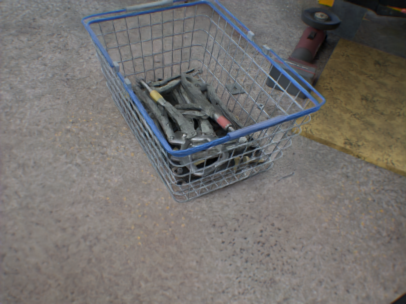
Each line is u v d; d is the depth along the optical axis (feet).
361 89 3.847
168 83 3.410
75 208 2.732
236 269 2.535
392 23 4.905
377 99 3.764
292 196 2.967
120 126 3.299
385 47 4.511
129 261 2.507
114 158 3.062
